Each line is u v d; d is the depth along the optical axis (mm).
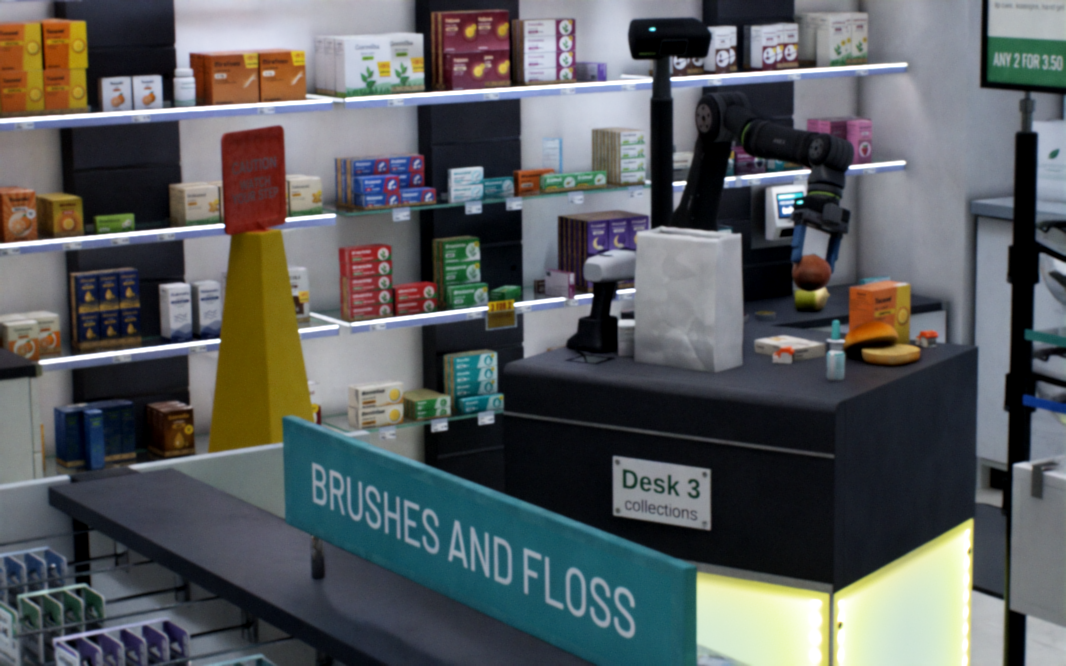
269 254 5808
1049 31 3806
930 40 7250
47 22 5822
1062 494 3427
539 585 1760
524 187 6707
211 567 2119
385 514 1952
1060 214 6878
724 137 4890
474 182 6536
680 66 6876
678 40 5154
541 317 6999
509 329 6846
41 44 5809
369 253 6391
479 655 1861
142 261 6178
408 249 6713
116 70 6065
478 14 6527
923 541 4298
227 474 2564
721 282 4213
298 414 5897
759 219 7299
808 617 4047
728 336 4247
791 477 4013
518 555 1781
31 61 5784
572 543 1716
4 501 2427
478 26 6532
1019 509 3505
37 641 2167
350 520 2006
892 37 7394
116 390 6188
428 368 6764
